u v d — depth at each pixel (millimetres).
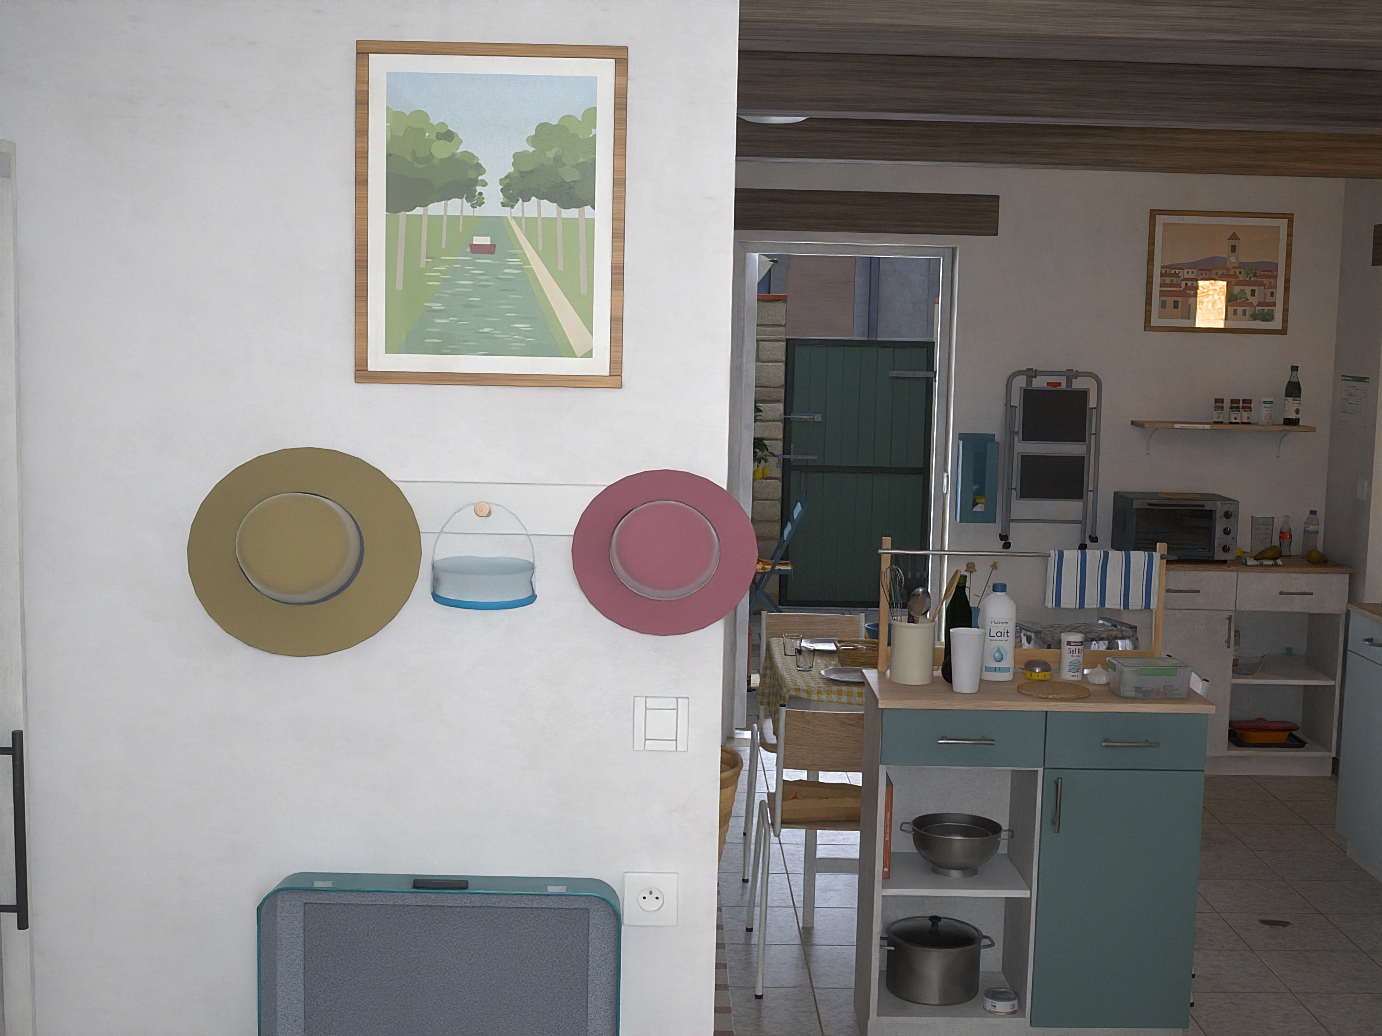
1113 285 7333
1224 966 5031
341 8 2484
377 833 2625
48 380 2538
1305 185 7297
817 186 7266
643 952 2653
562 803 2624
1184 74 4796
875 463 10882
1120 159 6281
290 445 2555
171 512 2564
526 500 2552
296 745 2607
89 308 2527
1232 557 7102
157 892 2630
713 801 2627
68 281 2522
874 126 6253
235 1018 2655
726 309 2542
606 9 2490
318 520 2434
